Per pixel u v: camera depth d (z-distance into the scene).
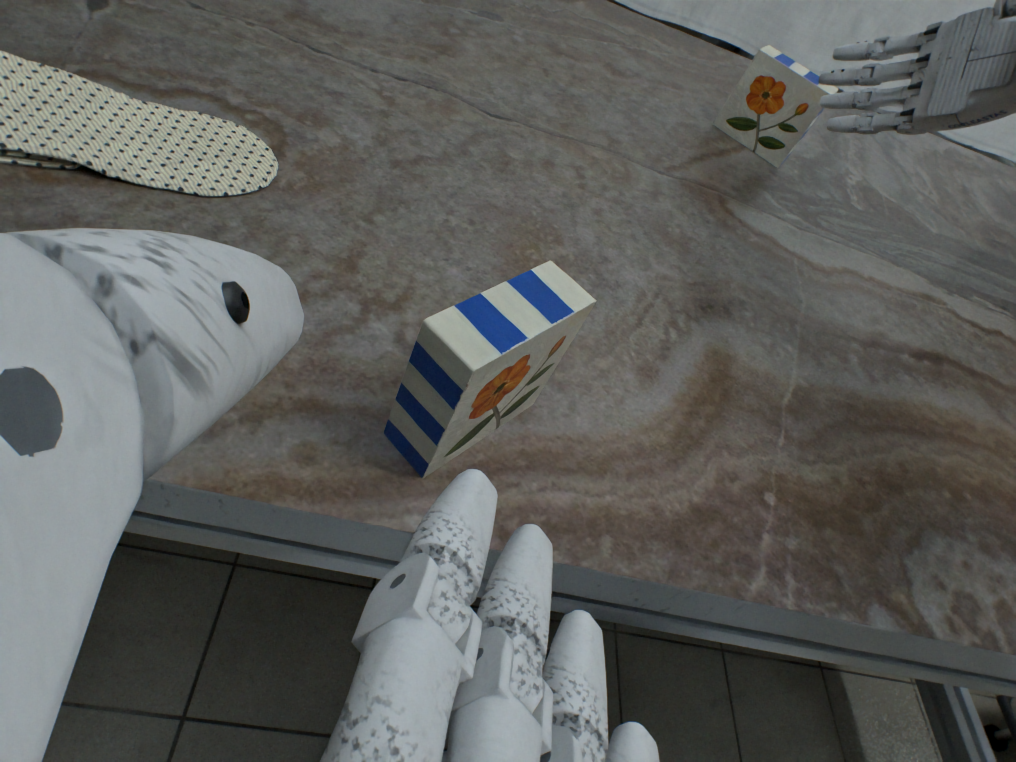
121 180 0.373
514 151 0.537
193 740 0.813
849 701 1.160
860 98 0.548
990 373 0.571
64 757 0.763
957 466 0.469
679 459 0.382
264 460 0.296
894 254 0.659
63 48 0.428
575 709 0.116
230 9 0.528
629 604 0.345
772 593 0.344
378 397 0.338
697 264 0.522
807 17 0.868
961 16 0.467
